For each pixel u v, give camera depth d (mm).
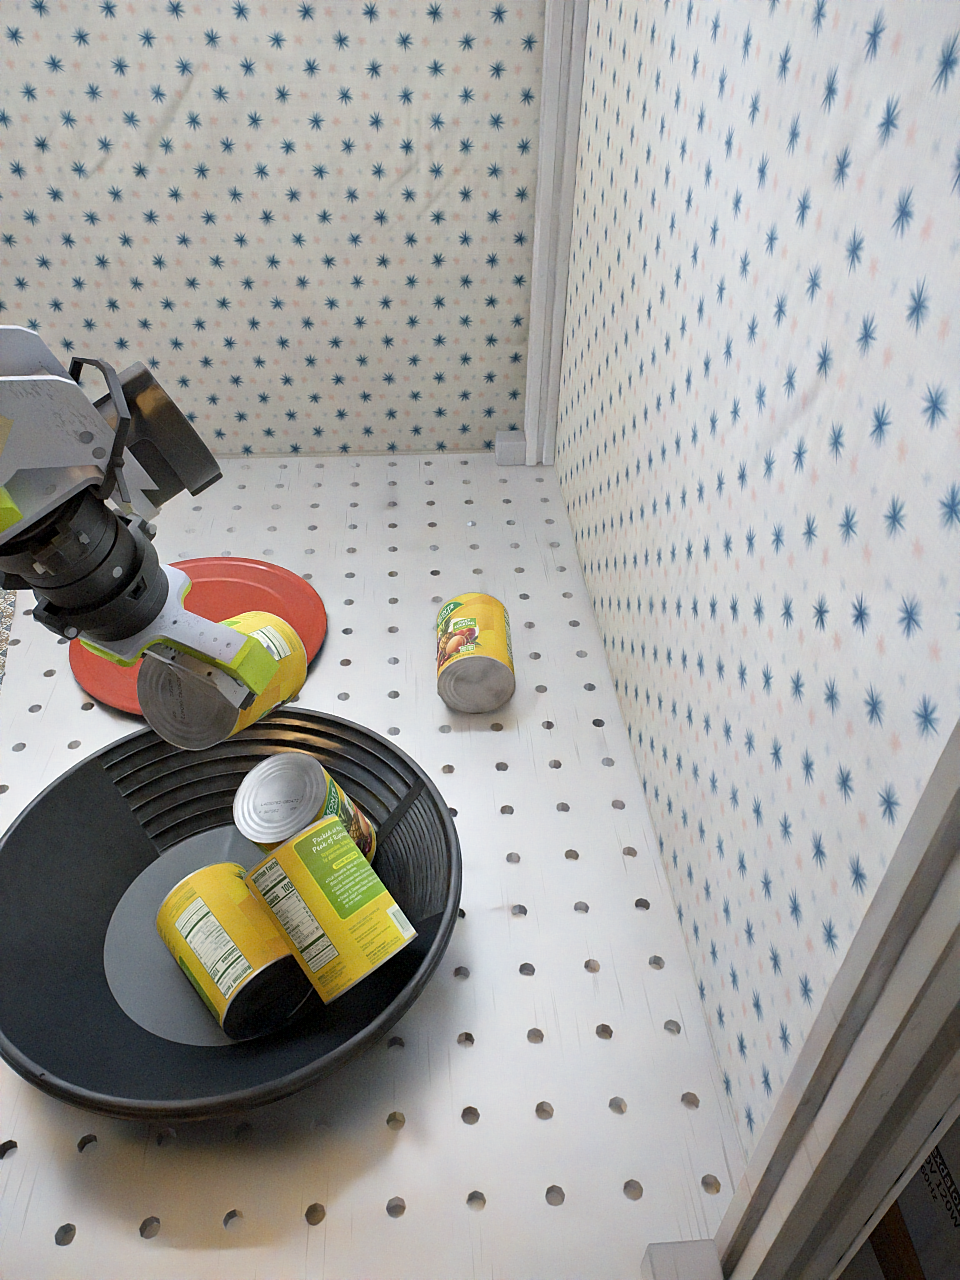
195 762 819
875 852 422
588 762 888
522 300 1208
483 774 875
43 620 504
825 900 476
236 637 517
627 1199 601
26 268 1141
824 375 456
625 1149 624
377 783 800
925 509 371
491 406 1299
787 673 514
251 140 1071
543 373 1241
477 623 925
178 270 1155
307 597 1050
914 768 386
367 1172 611
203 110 1049
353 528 1202
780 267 505
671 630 743
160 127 1056
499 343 1243
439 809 748
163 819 805
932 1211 780
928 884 315
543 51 1035
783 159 497
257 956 642
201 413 1275
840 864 458
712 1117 641
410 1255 576
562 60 1017
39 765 875
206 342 1214
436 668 988
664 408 742
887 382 397
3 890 696
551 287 1170
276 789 713
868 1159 409
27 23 989
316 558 1138
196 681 537
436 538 1175
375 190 1113
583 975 719
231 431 1295
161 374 1237
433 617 1054
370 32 1014
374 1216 591
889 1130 389
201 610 1040
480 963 726
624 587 904
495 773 876
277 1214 592
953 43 344
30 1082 586
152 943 732
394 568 1125
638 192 801
